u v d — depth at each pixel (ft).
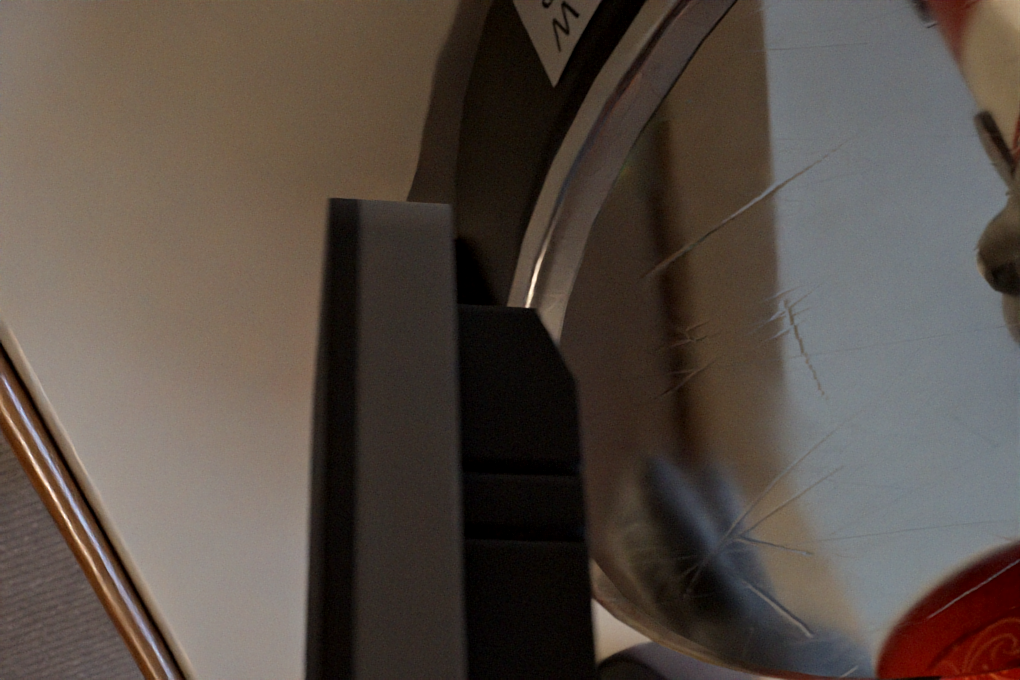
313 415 0.401
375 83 1.130
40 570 5.671
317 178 1.171
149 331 1.223
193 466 1.329
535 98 1.024
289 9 1.074
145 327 1.219
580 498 0.340
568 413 0.351
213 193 1.155
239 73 1.096
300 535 1.420
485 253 1.121
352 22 1.093
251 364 1.272
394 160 1.179
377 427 0.328
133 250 1.169
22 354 1.206
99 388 1.247
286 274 1.222
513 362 0.357
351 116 1.143
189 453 1.318
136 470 1.315
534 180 1.030
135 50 1.063
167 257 1.181
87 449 1.285
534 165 1.028
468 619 0.322
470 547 0.331
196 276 1.200
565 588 0.328
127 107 1.090
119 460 1.302
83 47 1.051
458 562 0.313
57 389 1.236
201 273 1.200
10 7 1.019
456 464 0.325
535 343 0.360
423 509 0.319
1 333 1.191
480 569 0.328
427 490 0.321
